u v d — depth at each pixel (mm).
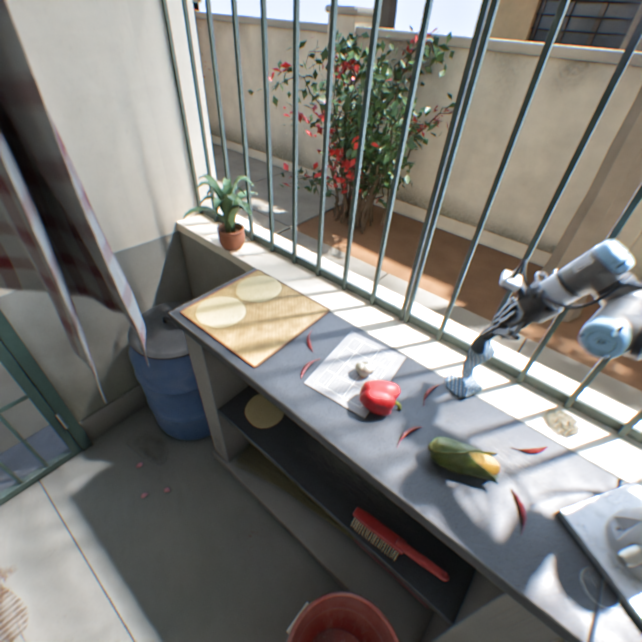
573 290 656
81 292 459
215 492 1548
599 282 622
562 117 2843
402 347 1023
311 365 951
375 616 1081
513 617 698
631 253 2969
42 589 1262
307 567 1360
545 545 653
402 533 1053
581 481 750
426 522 681
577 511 687
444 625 990
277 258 1346
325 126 954
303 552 1397
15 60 216
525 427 843
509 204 3389
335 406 856
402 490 714
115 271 373
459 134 752
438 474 743
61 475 1564
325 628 1210
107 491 1525
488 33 644
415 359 990
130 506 1485
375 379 923
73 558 1337
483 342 855
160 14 1143
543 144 3004
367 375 916
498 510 696
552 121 2895
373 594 1268
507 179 3300
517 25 5237
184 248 1588
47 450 1645
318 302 1158
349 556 1353
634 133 2124
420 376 944
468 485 730
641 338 523
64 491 1514
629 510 651
